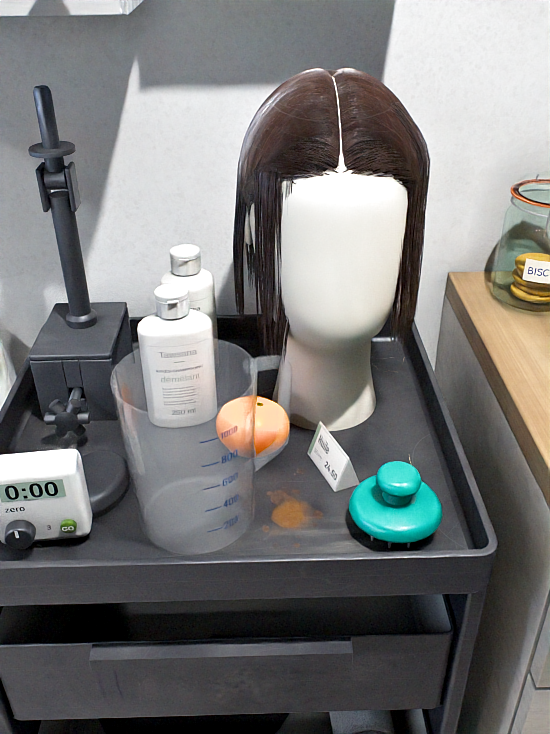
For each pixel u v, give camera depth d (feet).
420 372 2.620
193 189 2.671
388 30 2.395
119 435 2.407
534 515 1.993
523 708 2.129
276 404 2.311
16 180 2.636
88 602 1.863
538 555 1.970
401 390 2.612
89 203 2.690
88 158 2.599
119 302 2.634
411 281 2.152
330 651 1.996
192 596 1.858
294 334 2.141
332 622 2.500
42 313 2.934
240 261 2.265
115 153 2.592
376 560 1.803
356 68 2.457
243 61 2.436
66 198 2.247
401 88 2.496
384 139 1.873
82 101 2.492
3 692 2.176
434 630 2.267
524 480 2.065
